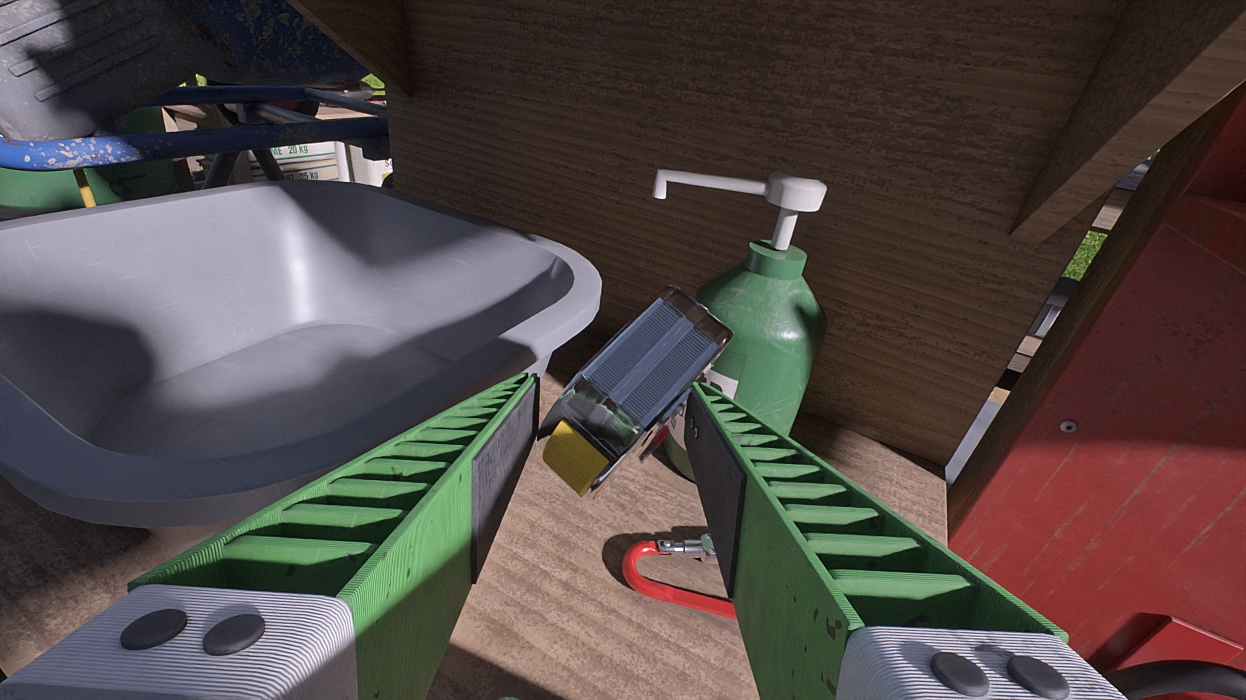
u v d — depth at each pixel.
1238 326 0.276
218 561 0.058
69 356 0.327
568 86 0.431
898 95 0.327
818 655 0.057
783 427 0.333
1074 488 0.348
